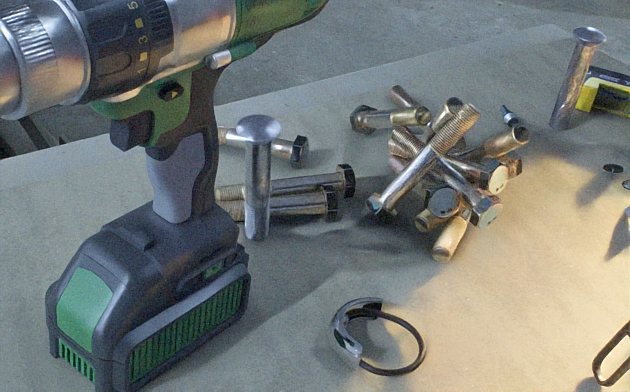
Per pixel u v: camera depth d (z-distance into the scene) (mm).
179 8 366
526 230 644
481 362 528
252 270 565
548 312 574
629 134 786
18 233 562
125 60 353
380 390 498
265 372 497
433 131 641
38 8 332
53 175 647
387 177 675
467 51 921
